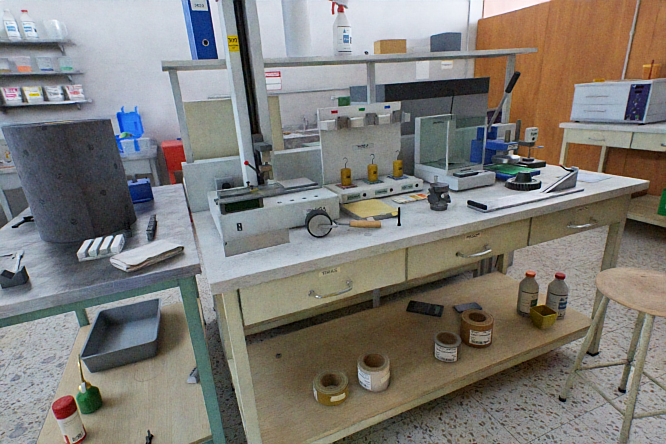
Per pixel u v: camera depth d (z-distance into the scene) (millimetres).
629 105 3130
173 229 1395
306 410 1446
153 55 3816
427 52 1709
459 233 1266
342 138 1650
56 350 2240
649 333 1282
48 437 1416
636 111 3093
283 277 1052
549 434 1517
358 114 1647
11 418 1779
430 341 1782
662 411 1376
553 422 1568
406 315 1993
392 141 1753
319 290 1147
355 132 1666
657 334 2046
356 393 1509
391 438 1538
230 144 1738
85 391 1455
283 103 4453
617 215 1634
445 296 2146
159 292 2823
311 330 1921
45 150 1229
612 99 3237
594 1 3803
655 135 2962
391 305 2092
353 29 4525
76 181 1282
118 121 3806
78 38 3554
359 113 1648
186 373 1683
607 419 1569
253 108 1454
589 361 1882
